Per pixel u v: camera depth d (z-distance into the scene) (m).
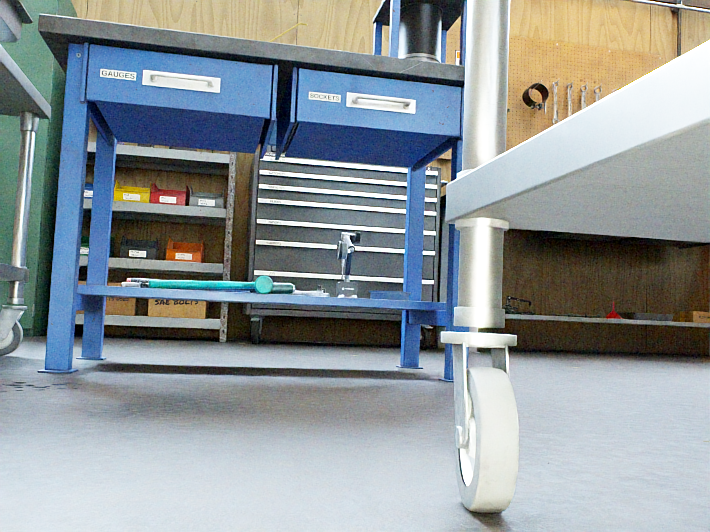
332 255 3.625
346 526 0.530
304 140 1.990
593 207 0.540
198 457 0.755
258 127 1.872
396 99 1.780
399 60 1.800
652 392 1.774
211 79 1.723
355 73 1.809
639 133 0.360
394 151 2.075
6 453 0.734
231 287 1.947
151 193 3.609
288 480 0.668
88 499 0.573
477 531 0.531
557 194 0.493
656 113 0.347
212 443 0.839
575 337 4.419
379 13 2.182
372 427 1.013
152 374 1.682
